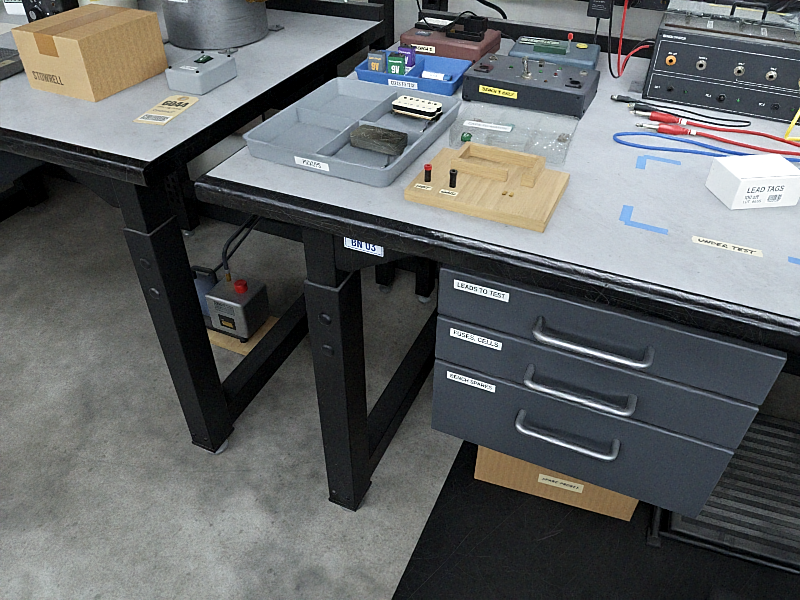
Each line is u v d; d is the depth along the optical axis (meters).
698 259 0.647
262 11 1.207
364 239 0.717
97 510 1.281
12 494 1.308
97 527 1.251
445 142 0.863
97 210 2.216
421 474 1.356
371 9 1.314
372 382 1.568
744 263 0.642
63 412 1.487
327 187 0.764
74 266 1.952
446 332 0.824
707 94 0.945
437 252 0.684
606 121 0.922
